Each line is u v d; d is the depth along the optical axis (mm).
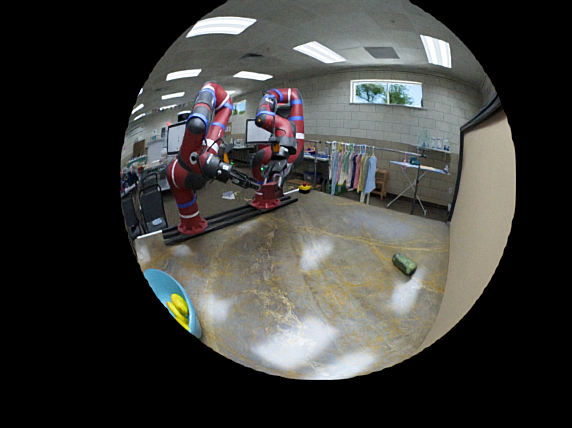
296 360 233
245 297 474
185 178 588
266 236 893
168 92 3400
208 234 814
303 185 1591
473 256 296
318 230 995
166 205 2613
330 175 2252
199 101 489
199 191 3673
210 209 2854
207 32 1263
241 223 993
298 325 391
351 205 1368
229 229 907
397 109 3530
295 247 824
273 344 292
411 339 252
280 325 381
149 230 1011
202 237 772
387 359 184
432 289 475
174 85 3088
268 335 328
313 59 3488
